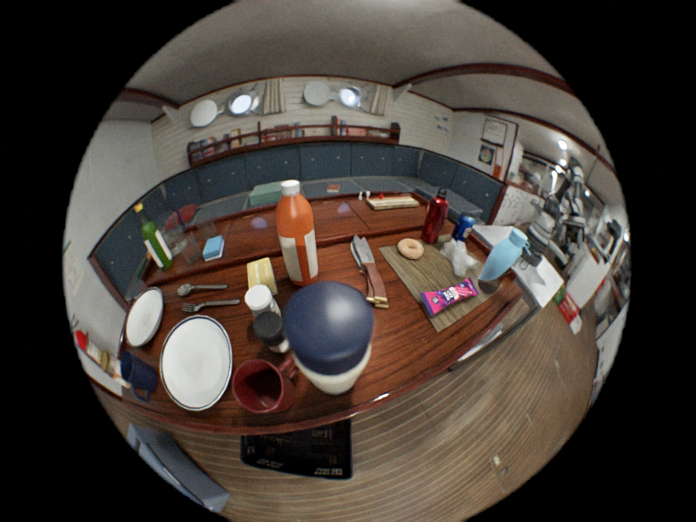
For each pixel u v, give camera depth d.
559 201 0.299
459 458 0.385
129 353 0.125
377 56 0.743
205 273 0.436
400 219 0.708
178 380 0.191
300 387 0.254
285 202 0.291
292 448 0.510
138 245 0.751
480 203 1.462
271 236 0.583
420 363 0.292
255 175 1.605
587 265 0.734
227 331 0.316
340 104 1.432
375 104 1.441
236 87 0.890
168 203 1.320
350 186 1.808
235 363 0.267
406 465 0.436
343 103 1.410
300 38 0.437
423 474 0.361
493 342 0.561
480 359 0.886
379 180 2.060
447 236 0.634
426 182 2.140
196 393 0.190
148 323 0.260
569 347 0.625
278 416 0.207
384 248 0.552
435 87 1.166
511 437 0.334
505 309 0.343
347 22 0.292
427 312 0.380
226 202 1.534
